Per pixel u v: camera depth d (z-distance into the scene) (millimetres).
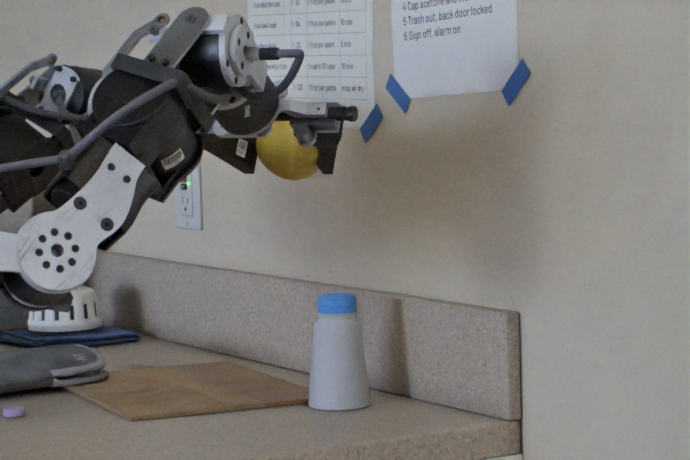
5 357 1986
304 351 2041
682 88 1497
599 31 1585
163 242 2387
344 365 1798
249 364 2127
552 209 1660
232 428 1721
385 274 1917
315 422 1739
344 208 1981
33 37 2740
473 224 1771
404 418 1745
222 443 1648
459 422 1714
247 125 1510
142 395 1899
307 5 2020
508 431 1711
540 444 1699
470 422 1712
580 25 1608
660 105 1522
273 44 2093
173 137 1401
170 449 1628
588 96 1604
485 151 1746
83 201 1352
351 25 1942
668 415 1538
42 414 1830
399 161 1879
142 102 1349
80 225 1347
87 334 2357
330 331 1799
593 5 1590
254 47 1446
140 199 1374
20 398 1933
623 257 1577
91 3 2542
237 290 2173
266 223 2137
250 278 2143
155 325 2382
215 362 2118
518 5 1685
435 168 1822
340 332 1798
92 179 1358
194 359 2181
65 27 2629
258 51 1443
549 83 1652
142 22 2400
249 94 1471
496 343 1719
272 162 1608
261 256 2153
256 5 2123
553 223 1660
